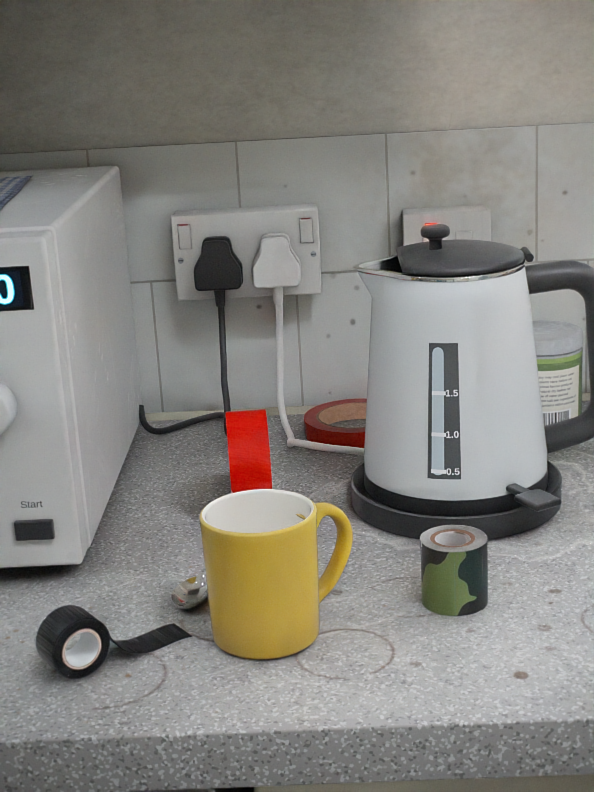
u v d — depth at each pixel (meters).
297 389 1.368
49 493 0.985
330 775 0.802
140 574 1.015
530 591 0.951
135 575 1.014
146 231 1.318
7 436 0.971
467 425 1.024
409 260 1.031
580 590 0.948
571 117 1.284
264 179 1.299
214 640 0.894
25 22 1.263
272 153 1.291
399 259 1.055
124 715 0.819
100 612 0.957
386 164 1.293
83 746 0.798
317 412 1.314
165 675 0.864
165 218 1.313
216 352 1.357
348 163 1.293
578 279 1.048
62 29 1.265
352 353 1.355
